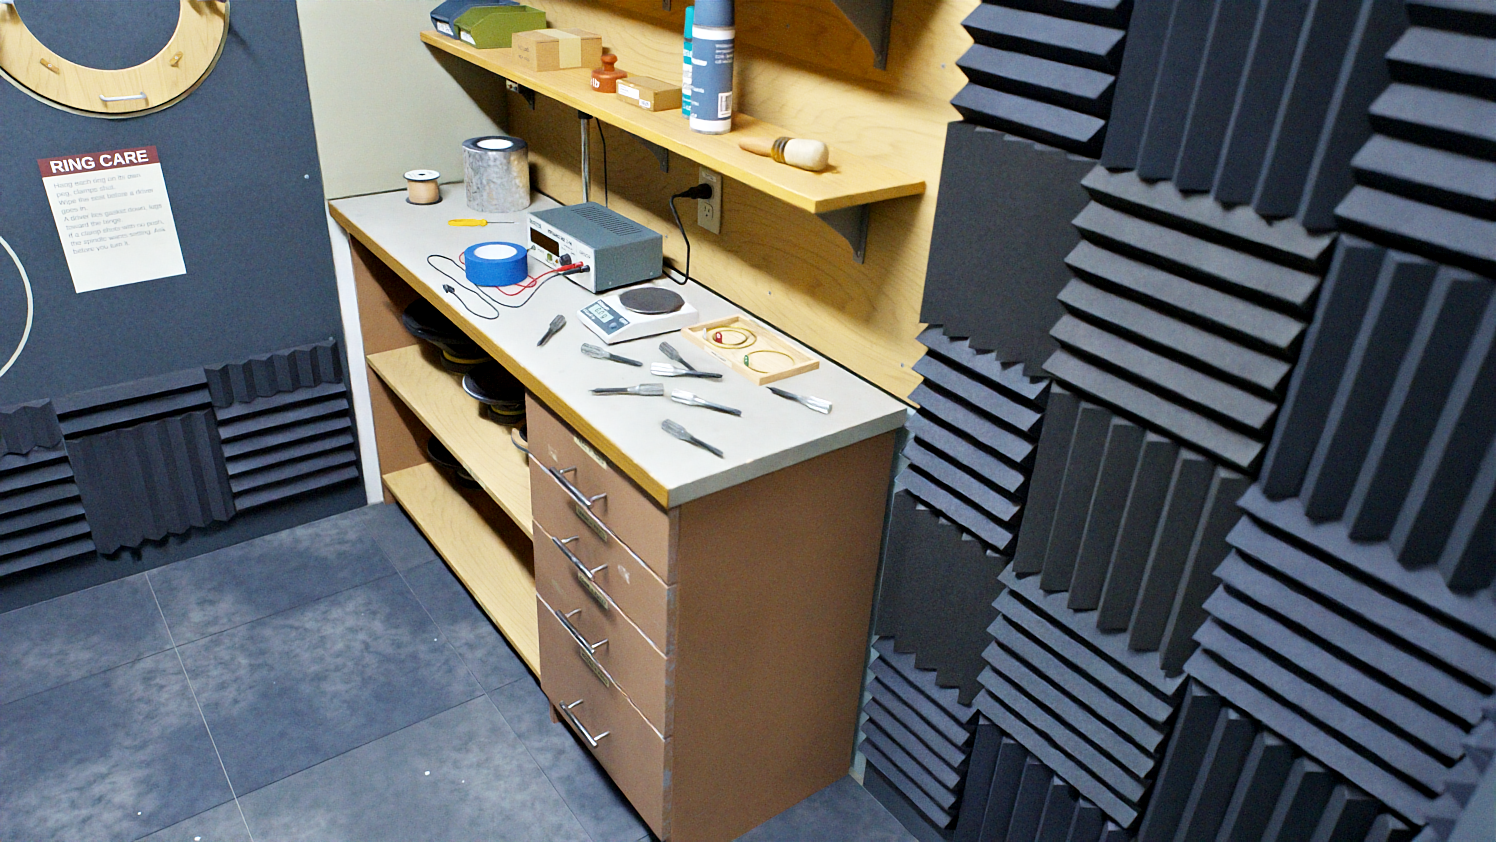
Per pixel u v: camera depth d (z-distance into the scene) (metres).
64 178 2.106
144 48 2.095
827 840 1.963
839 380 1.761
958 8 1.418
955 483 1.611
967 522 1.610
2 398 2.204
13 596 2.384
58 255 2.156
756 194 1.880
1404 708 1.146
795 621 1.780
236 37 2.183
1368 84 1.022
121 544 2.467
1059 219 1.335
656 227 2.182
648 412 1.629
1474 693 1.091
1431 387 1.045
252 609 2.442
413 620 2.438
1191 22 1.146
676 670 1.646
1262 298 1.167
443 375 2.551
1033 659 1.570
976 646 1.674
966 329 1.541
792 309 1.881
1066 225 1.339
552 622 1.983
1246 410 1.203
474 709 2.204
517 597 2.383
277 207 2.373
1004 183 1.395
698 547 1.556
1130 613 1.439
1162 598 1.375
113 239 2.203
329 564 2.602
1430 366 1.034
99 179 2.143
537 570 1.978
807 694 1.896
